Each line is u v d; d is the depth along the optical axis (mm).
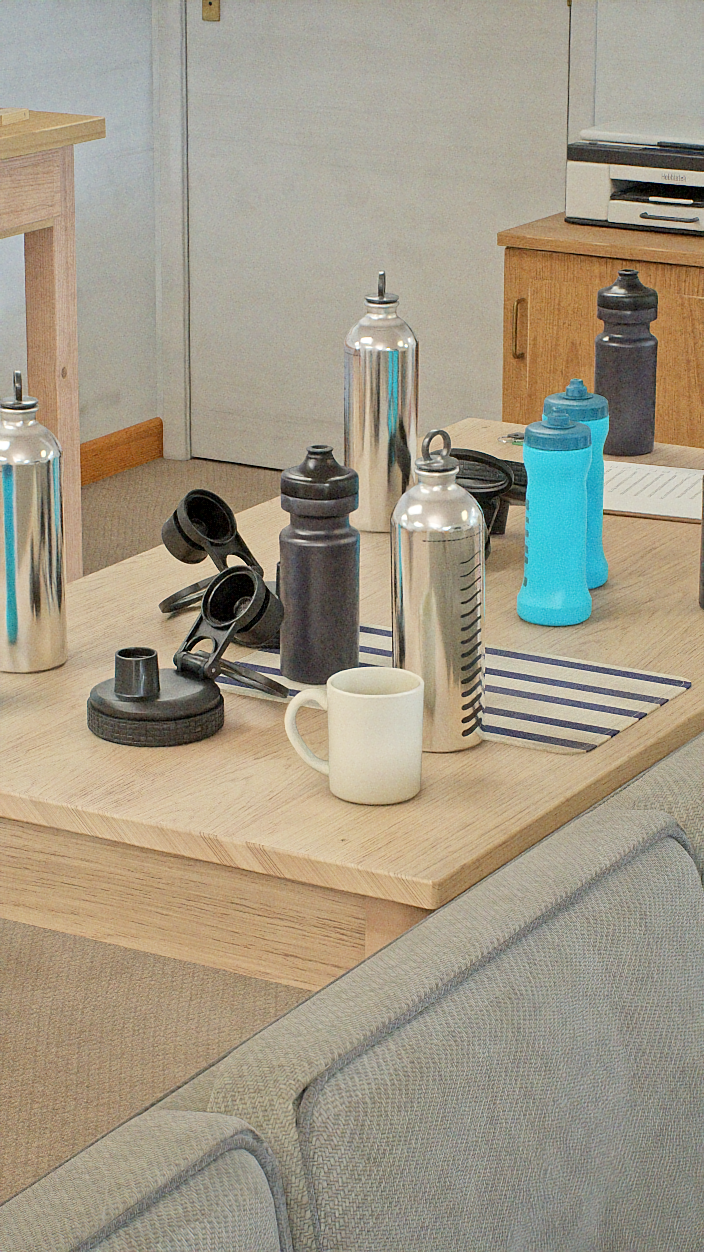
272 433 6762
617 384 3760
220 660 2847
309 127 6532
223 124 6633
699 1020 2255
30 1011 4094
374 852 2537
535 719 2847
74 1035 4024
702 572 3167
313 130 6529
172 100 6663
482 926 2084
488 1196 1997
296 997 4141
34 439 2926
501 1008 2039
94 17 6475
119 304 6706
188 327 6802
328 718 2645
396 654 2759
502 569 3319
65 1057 3961
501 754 2763
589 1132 2111
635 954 2192
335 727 2633
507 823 2601
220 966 2651
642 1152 2192
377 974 2017
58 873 2713
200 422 6847
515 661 3010
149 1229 1726
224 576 2880
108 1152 1778
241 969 2641
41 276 5478
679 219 5694
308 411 6704
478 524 2718
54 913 2727
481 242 6400
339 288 6591
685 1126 2232
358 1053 1922
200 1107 1976
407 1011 1974
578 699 2902
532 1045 2051
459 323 6471
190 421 6864
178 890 2653
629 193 5786
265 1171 1838
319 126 6520
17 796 2663
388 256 6515
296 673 2939
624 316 3736
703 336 5631
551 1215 2072
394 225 6490
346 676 2671
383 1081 1924
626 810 2305
